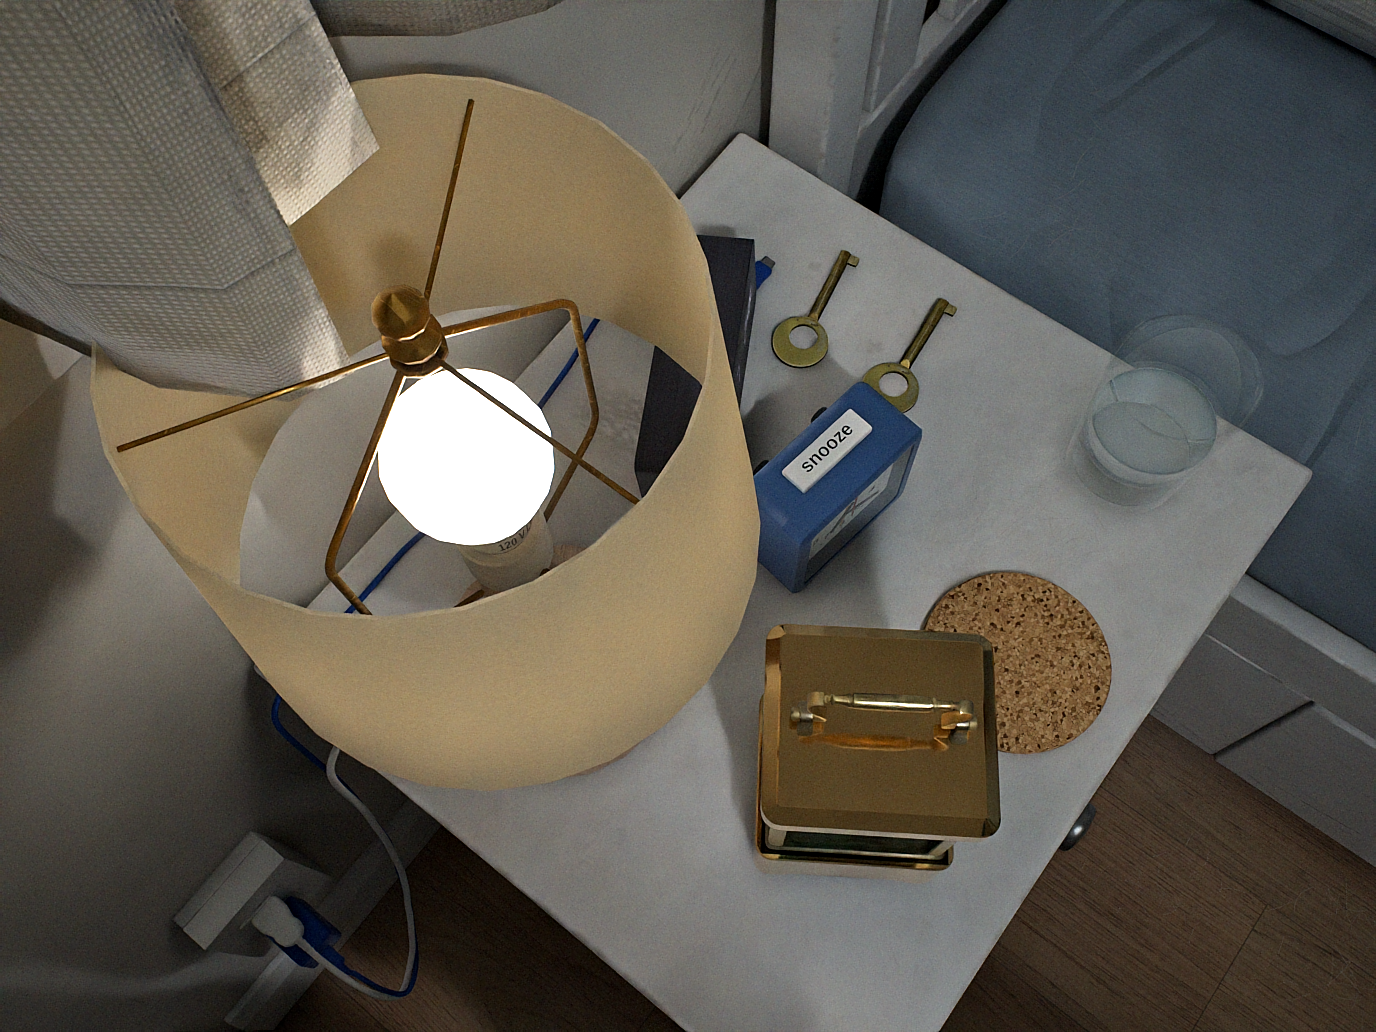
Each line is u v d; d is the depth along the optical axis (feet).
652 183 1.336
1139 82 2.983
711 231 2.738
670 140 2.706
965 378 2.594
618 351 2.642
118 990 2.978
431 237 1.671
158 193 0.999
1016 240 2.867
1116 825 4.124
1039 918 4.032
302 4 1.198
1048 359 2.603
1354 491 2.710
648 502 1.183
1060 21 3.051
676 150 2.758
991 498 2.500
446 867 4.138
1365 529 2.766
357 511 2.532
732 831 2.289
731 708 2.367
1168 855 4.089
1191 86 2.975
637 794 2.317
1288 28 3.021
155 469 1.403
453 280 1.792
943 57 3.310
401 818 3.877
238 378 1.263
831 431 2.217
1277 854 4.083
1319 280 2.785
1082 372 2.590
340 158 1.361
